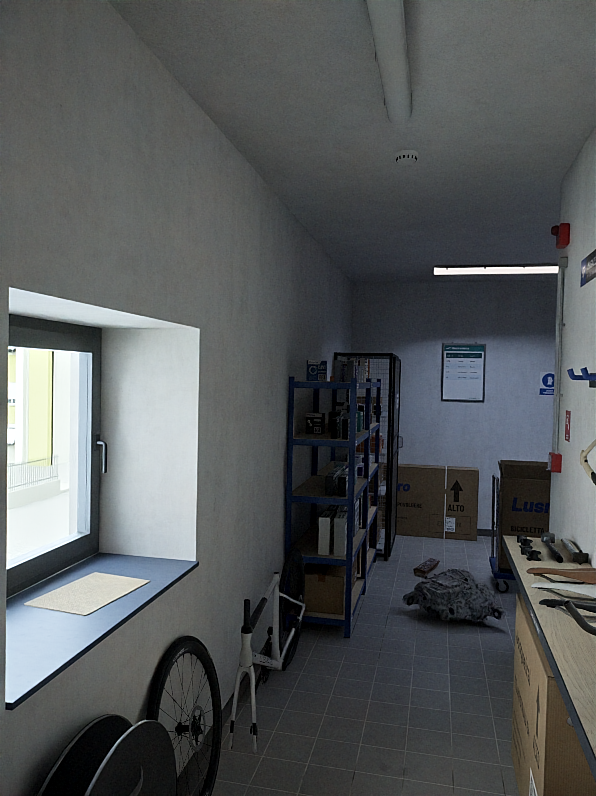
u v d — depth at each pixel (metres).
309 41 2.067
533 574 2.292
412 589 5.165
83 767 1.719
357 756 2.866
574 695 1.477
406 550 6.340
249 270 3.323
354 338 7.262
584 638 1.808
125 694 2.100
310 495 4.230
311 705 3.302
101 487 2.773
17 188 1.495
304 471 4.871
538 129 2.744
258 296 3.502
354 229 4.661
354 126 2.756
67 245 1.701
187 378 2.673
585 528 2.659
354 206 4.038
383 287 7.175
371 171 3.349
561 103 2.484
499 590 5.127
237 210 3.101
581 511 2.740
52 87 1.616
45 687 1.661
